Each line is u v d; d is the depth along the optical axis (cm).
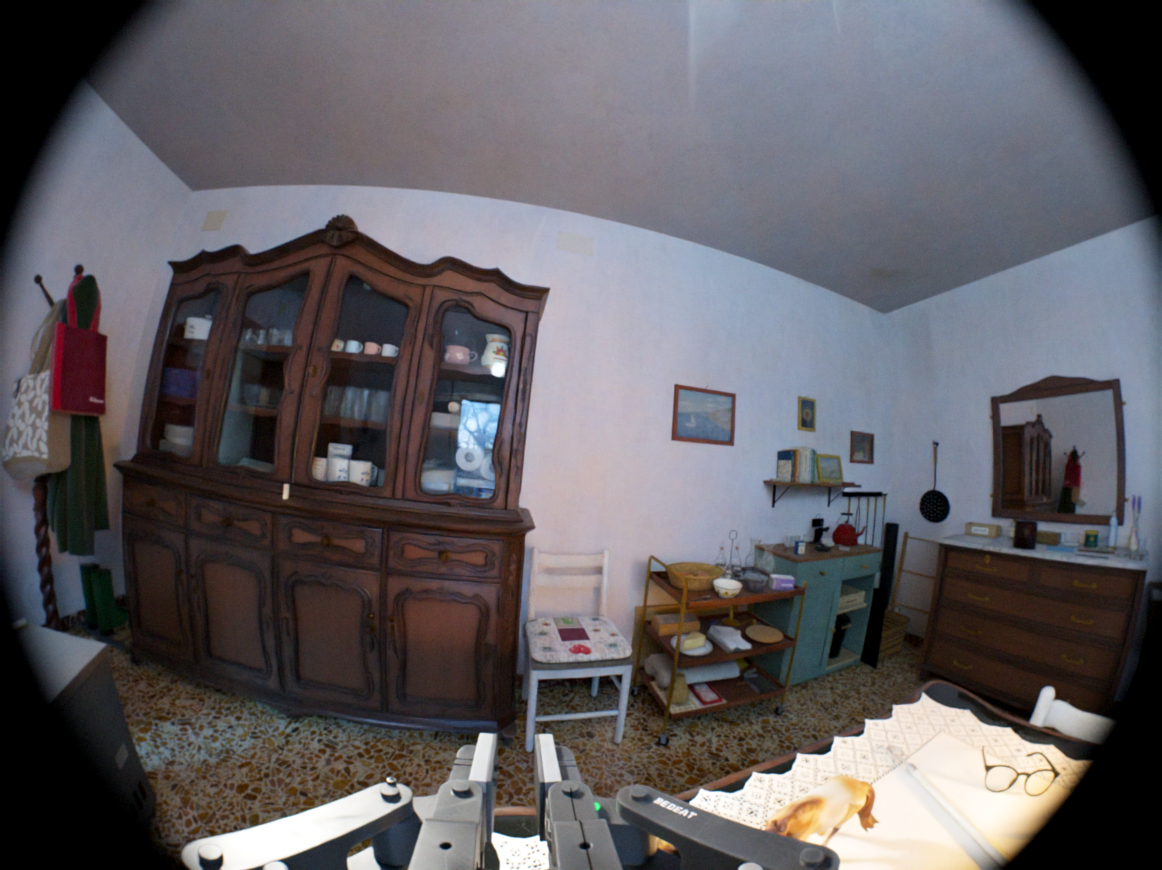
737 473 200.7
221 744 69.1
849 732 43.4
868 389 236.2
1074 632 66.8
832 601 167.4
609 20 81.5
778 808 30.8
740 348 209.3
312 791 69.4
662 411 193.1
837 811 21.2
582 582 167.2
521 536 132.2
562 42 91.0
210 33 54.1
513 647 127.5
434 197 175.2
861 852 20.0
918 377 218.9
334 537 110.6
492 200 182.6
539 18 81.6
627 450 186.5
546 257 186.5
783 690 137.7
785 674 156.6
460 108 120.4
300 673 101.5
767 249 202.9
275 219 152.6
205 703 83.1
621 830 6.1
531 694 118.3
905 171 113.4
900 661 166.6
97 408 74.6
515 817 30.9
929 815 21.0
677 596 139.0
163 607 87.6
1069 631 69.5
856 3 54.8
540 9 78.2
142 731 51.3
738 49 84.8
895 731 40.2
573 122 128.4
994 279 154.6
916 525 207.1
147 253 117.8
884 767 33.0
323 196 160.3
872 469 230.2
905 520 217.1
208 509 98.2
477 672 116.8
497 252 180.6
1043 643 80.4
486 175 163.7
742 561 196.6
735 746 119.3
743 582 161.6
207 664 89.5
